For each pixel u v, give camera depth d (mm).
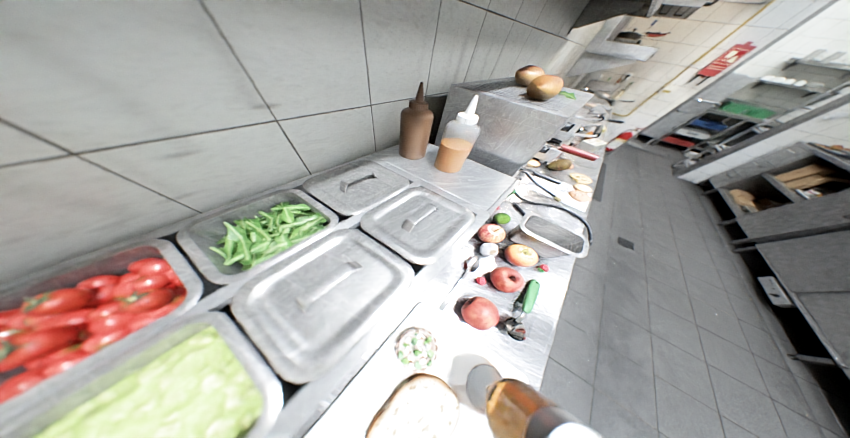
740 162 2407
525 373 322
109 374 152
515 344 351
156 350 170
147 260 234
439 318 355
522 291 428
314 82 280
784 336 1234
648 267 1514
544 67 1034
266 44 217
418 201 343
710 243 1828
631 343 1088
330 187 341
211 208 303
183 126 216
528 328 374
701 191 2619
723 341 1162
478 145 491
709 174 2640
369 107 384
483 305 335
